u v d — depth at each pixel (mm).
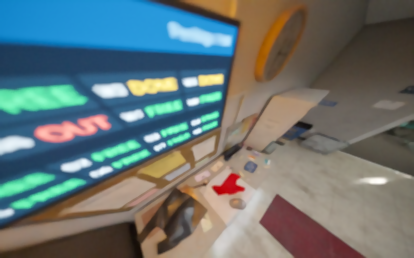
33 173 170
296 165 1874
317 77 1728
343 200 1388
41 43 102
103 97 160
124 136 226
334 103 1758
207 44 202
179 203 727
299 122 2294
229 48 239
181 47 179
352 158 2002
